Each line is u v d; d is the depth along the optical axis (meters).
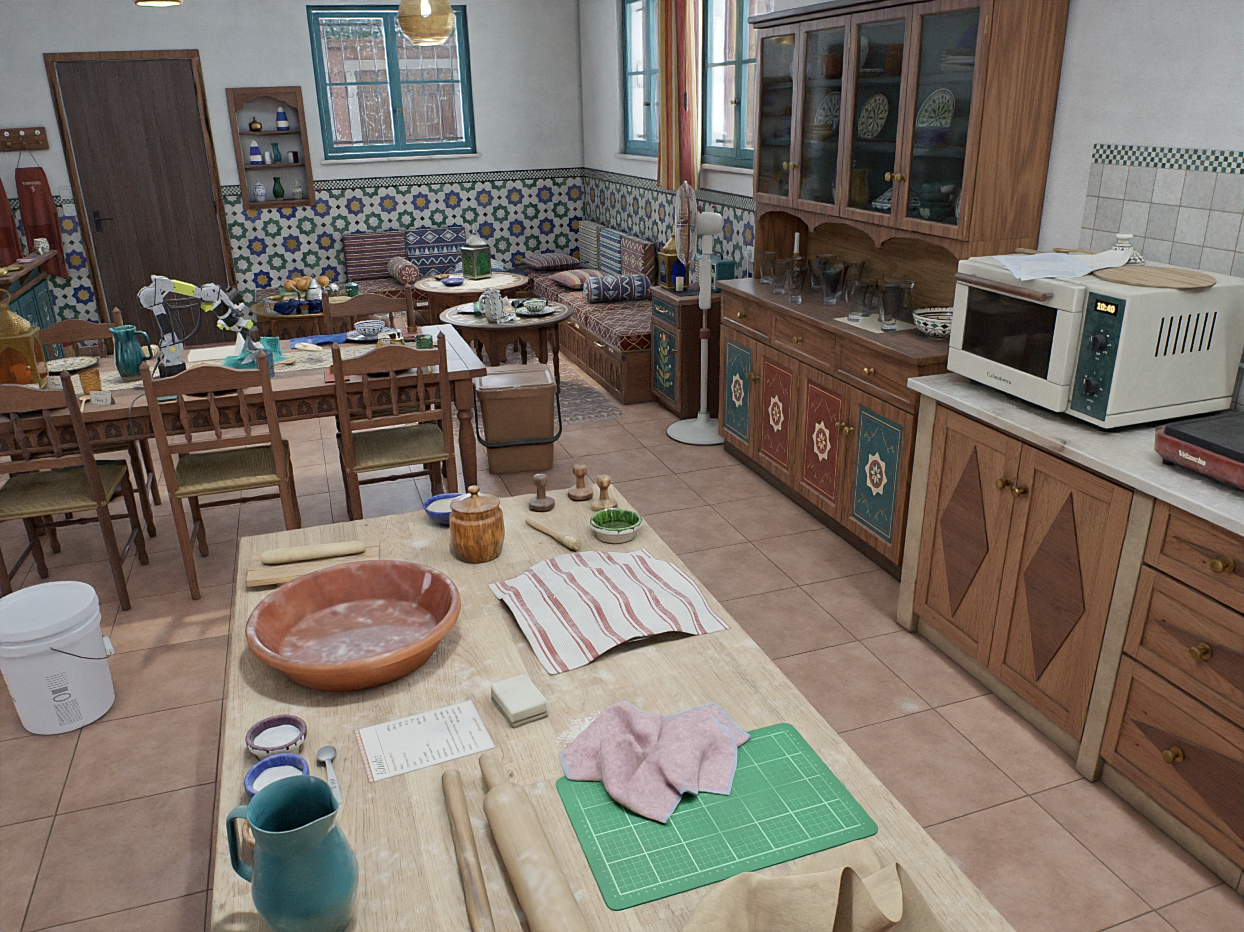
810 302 3.953
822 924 0.843
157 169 6.737
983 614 2.743
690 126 5.322
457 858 1.102
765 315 4.106
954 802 2.363
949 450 2.800
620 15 6.563
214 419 3.227
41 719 2.670
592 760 1.279
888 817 1.167
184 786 2.482
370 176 7.236
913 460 3.244
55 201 6.588
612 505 2.059
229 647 3.134
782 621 3.216
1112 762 2.332
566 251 7.958
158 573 3.652
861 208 3.554
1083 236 2.922
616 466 4.625
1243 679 1.946
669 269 5.157
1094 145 2.827
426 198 7.429
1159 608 2.140
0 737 2.689
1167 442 2.109
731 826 1.157
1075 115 2.882
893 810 1.178
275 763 1.252
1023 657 2.612
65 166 6.535
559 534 1.916
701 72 5.490
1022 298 2.480
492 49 7.197
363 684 1.436
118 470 3.495
